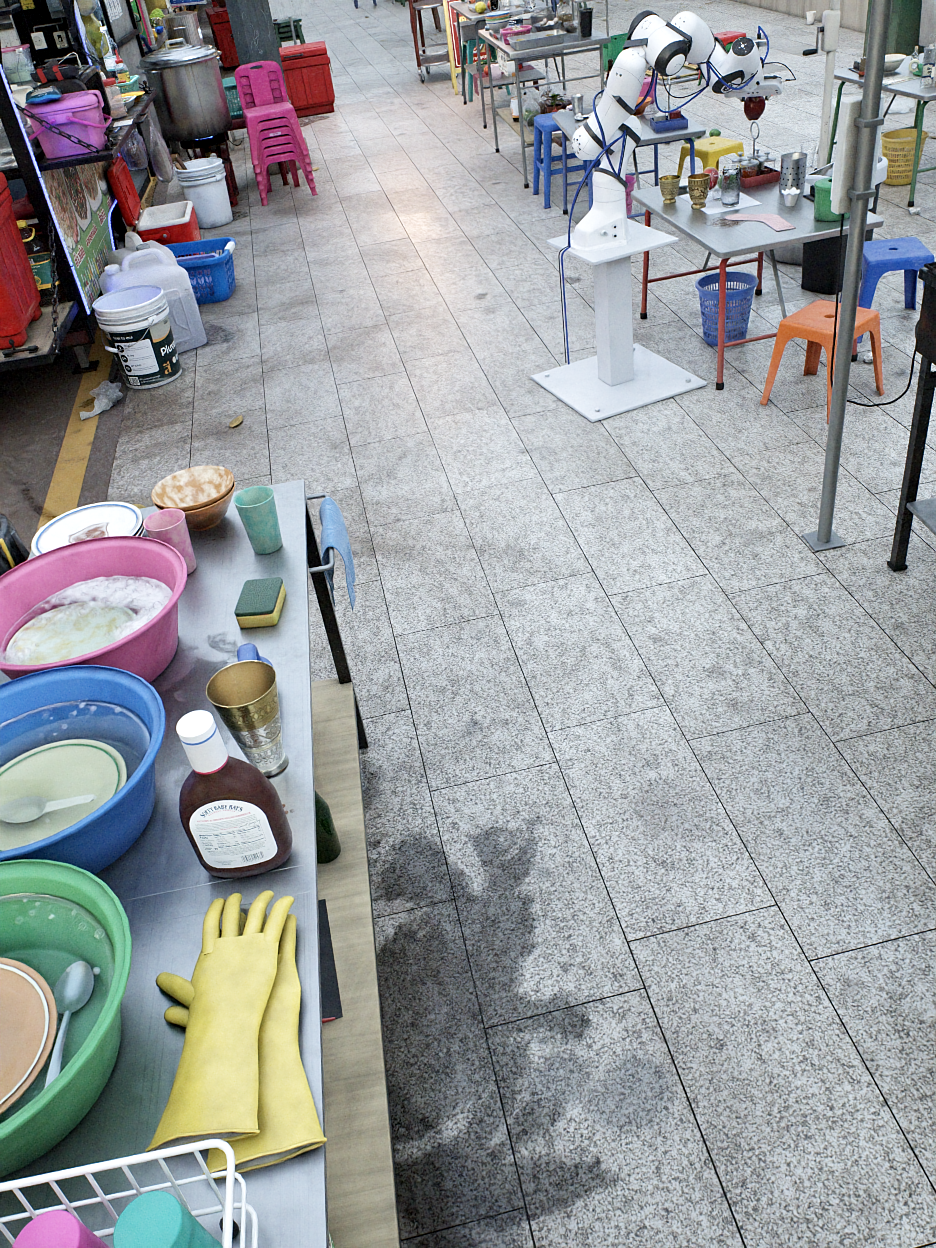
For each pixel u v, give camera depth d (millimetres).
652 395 3704
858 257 2356
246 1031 999
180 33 7899
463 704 2490
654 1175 1560
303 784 1318
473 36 8536
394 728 2452
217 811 1126
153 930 1160
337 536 1870
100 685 1361
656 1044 1728
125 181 5478
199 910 1174
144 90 5276
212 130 6431
